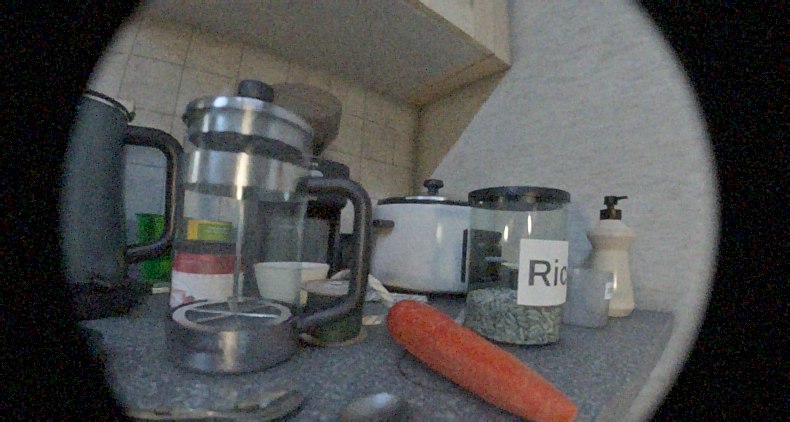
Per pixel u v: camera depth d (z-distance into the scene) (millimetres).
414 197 463
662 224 395
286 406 138
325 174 393
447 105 803
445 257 439
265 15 513
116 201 260
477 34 564
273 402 143
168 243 324
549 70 566
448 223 443
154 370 158
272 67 634
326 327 239
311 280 280
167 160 328
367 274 223
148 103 491
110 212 250
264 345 181
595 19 486
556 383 182
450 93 797
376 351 232
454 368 172
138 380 142
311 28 554
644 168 421
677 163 380
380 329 288
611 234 372
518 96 623
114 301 238
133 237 470
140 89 481
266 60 626
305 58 662
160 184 507
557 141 546
